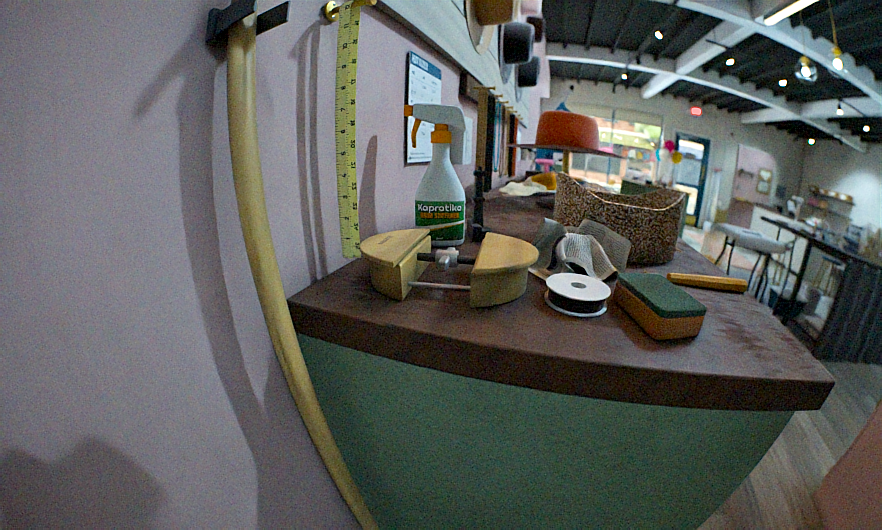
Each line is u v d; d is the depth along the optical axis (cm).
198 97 16.6
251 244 21.9
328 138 34.1
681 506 27.7
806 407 18.7
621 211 45.4
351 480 35.0
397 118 48.9
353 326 29.2
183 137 16.6
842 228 345.1
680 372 21.9
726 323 29.0
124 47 8.6
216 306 22.8
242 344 26.1
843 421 88.8
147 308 15.9
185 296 19.4
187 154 17.4
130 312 14.4
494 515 36.5
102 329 11.9
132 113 11.6
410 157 54.6
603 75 524.4
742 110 443.8
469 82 75.7
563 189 52.0
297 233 32.3
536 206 93.5
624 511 30.1
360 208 43.9
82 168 9.0
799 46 130.3
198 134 17.8
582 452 27.8
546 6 275.0
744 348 24.1
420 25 44.4
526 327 28.4
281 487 31.0
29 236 5.7
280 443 31.5
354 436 37.3
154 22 9.9
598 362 23.6
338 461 32.6
